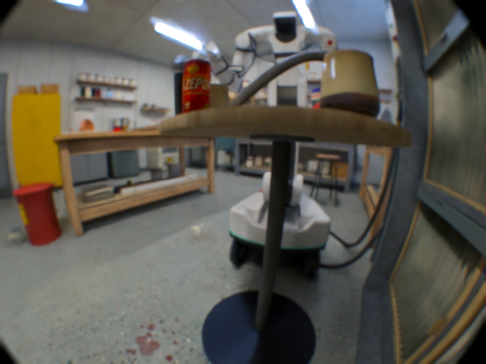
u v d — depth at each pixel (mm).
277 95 889
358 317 585
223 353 479
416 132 511
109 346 427
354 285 791
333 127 147
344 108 175
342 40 2550
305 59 192
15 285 480
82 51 2373
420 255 424
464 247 213
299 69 3227
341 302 694
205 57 490
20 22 922
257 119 161
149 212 1779
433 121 422
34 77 1759
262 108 157
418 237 468
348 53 157
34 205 845
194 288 830
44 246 900
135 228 1412
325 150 3320
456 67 225
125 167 3423
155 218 1646
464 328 113
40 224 891
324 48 717
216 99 344
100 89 2963
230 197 2389
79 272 775
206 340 533
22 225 1075
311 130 189
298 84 788
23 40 1295
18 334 268
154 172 2230
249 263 1058
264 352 478
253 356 465
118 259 976
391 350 316
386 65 2247
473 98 184
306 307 699
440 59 290
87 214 1214
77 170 2610
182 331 573
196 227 1517
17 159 1640
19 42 1247
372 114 169
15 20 821
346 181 2622
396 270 581
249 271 983
